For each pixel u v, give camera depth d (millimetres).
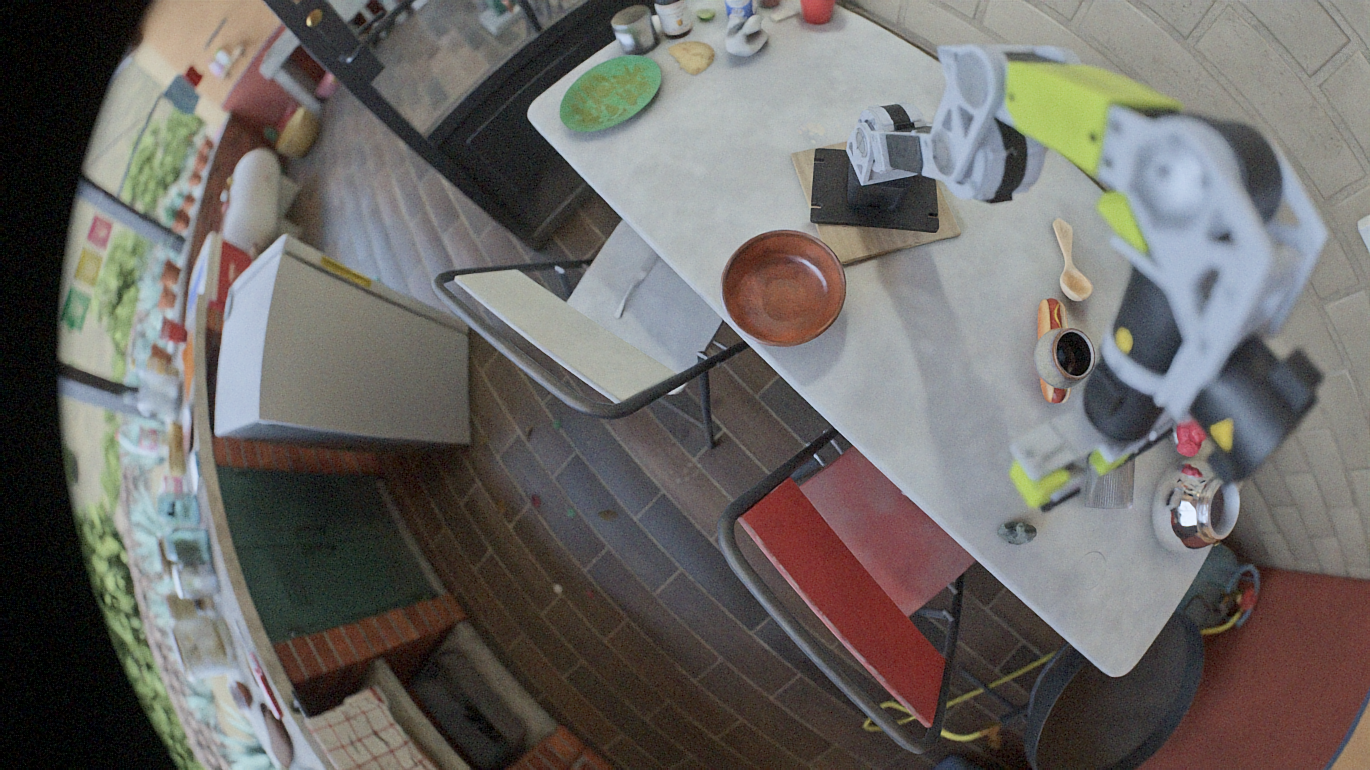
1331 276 331
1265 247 87
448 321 1176
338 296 678
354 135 1572
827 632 1140
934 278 579
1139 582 491
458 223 1402
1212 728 556
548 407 1260
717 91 645
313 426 559
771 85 649
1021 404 546
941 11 598
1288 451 575
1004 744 1039
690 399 1277
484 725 930
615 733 1028
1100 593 489
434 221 1407
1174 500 472
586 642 1103
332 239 1402
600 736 1021
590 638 1107
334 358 657
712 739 1044
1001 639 1133
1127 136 140
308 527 638
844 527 780
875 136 420
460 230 1395
